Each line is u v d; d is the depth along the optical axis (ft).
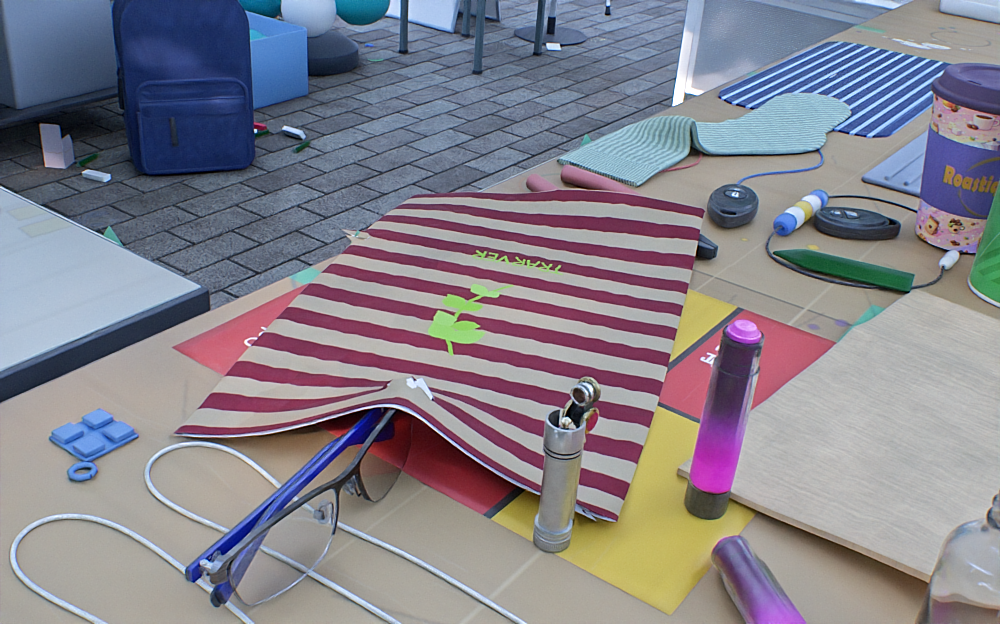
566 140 9.879
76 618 1.270
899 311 2.112
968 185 2.321
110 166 8.538
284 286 2.051
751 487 1.558
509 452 1.557
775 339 2.001
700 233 2.419
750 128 3.073
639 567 1.418
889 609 1.382
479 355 1.862
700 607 1.361
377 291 2.044
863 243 2.435
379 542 1.417
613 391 1.789
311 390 1.702
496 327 1.955
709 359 1.918
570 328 1.969
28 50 8.287
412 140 9.580
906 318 2.088
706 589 1.391
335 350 1.843
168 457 1.556
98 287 1.995
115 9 8.119
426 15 13.249
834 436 1.702
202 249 7.333
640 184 2.641
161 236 7.469
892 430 1.733
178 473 1.525
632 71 12.143
